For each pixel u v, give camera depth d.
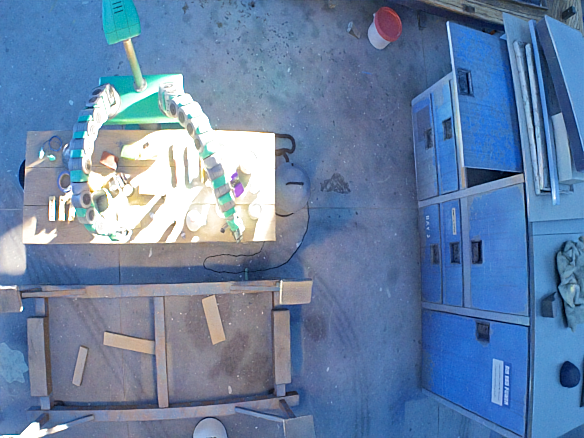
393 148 3.585
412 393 3.479
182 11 3.044
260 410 2.760
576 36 2.145
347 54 3.506
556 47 2.004
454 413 3.629
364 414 3.308
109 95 1.790
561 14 3.369
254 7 3.249
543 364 2.137
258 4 3.263
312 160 3.316
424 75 3.781
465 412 2.792
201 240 2.190
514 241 2.334
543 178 2.096
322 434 3.173
